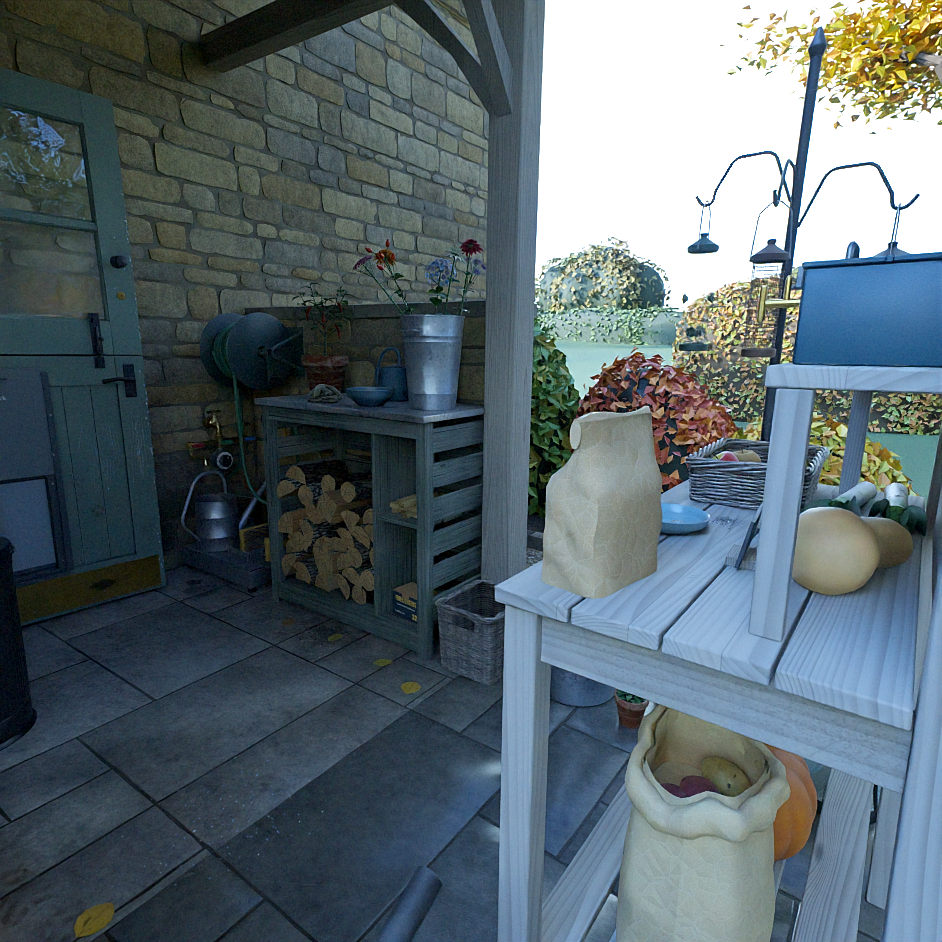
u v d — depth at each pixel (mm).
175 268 2913
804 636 614
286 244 3383
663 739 887
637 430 742
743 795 722
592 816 1521
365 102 3697
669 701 642
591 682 1941
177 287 2928
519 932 808
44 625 2495
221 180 3032
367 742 1782
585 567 689
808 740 568
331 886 1325
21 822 1505
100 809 1540
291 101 3288
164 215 2841
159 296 2861
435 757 1721
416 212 4172
